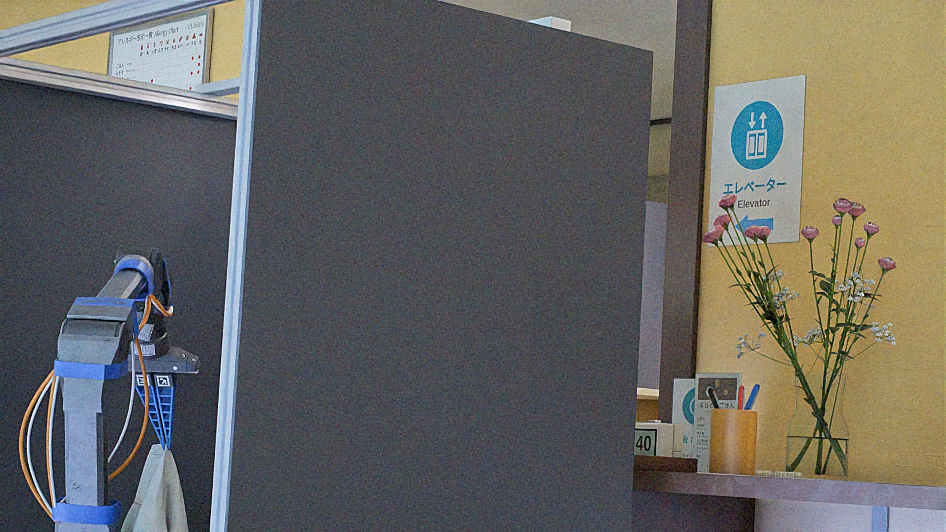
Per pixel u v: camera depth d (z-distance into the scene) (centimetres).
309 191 243.7
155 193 331.0
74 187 321.8
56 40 282.2
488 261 260.9
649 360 612.2
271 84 240.7
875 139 342.0
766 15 363.1
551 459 266.6
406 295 252.4
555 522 266.6
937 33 334.6
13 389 313.9
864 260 341.1
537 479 264.9
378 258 249.8
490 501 259.8
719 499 347.8
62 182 320.5
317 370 243.5
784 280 353.8
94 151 324.2
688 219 370.4
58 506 271.3
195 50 501.7
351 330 246.9
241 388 236.6
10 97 315.3
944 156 331.1
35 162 317.6
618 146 276.2
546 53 268.5
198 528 334.0
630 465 275.5
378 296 249.6
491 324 260.9
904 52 339.3
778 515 349.5
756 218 359.8
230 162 340.4
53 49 557.0
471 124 259.9
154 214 330.8
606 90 275.1
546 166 267.8
